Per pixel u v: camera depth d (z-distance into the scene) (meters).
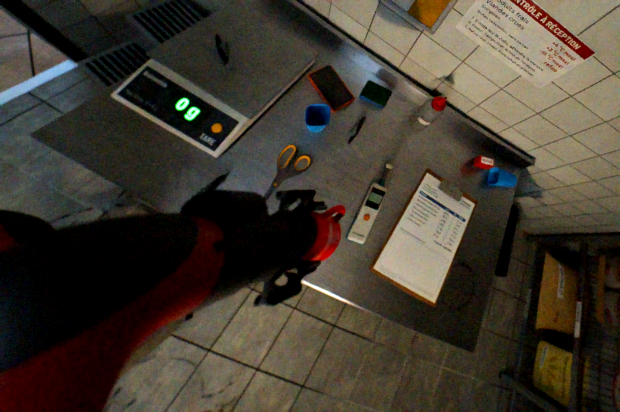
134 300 0.156
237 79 0.647
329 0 0.820
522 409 1.258
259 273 0.263
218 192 0.253
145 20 0.980
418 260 0.721
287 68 0.729
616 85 0.678
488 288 0.777
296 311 1.051
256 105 0.642
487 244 0.850
